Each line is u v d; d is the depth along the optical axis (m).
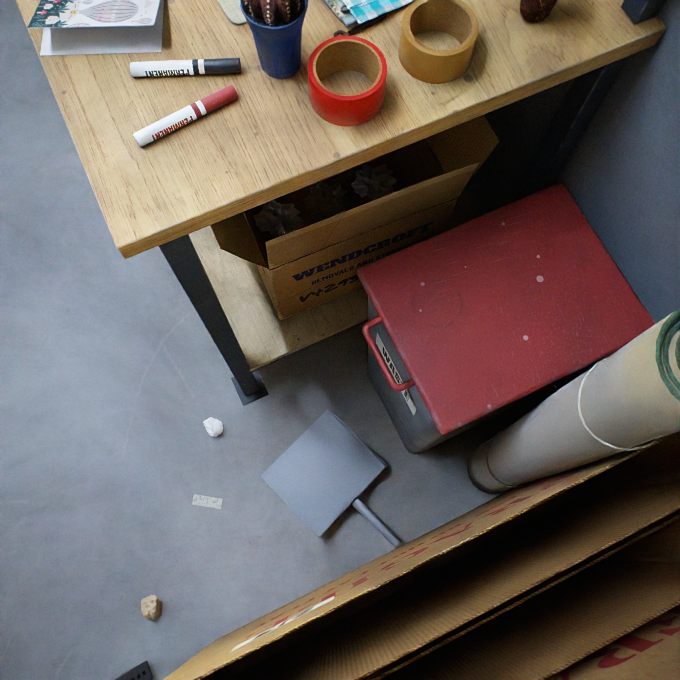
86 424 1.564
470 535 0.851
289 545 1.485
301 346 1.428
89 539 1.482
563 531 1.116
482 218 1.113
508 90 0.800
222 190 0.749
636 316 1.061
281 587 1.457
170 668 1.402
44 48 0.806
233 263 1.487
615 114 0.997
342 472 1.535
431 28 0.823
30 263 1.693
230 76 0.799
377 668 0.776
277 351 1.423
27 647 1.410
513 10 0.839
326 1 0.828
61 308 1.656
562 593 1.238
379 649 0.881
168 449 1.549
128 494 1.514
